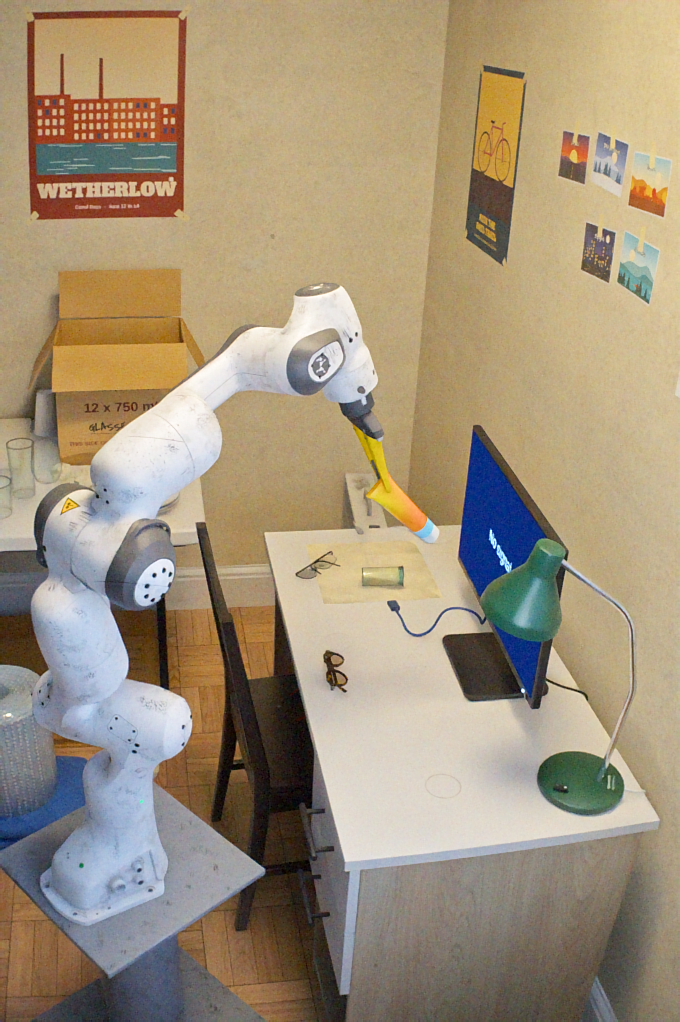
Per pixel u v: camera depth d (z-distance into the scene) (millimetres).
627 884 1846
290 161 2903
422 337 3218
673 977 1649
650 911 1748
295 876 2402
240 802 2631
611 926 1748
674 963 1648
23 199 2783
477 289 2659
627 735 1857
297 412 3264
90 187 2810
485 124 2525
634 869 1819
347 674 1957
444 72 2861
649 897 1754
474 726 1833
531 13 2173
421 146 2961
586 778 1678
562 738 1813
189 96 2757
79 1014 1947
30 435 2902
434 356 3089
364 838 1553
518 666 1786
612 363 1886
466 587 2291
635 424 1803
